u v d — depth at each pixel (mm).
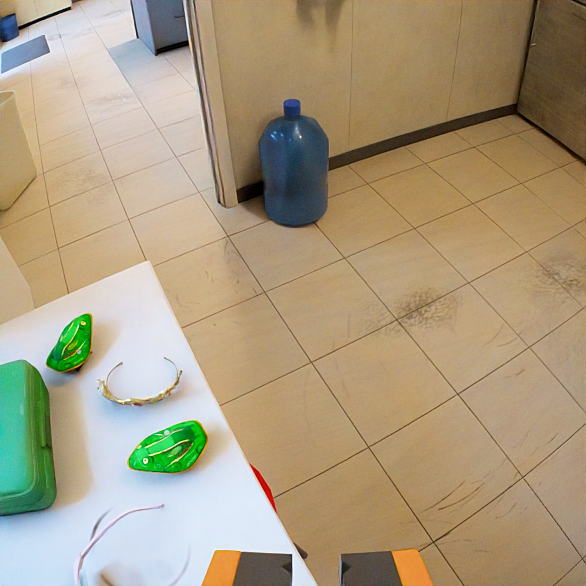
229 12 1444
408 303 1681
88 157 2374
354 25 1696
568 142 2232
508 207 1997
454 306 1664
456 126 2379
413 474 1292
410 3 1723
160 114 2611
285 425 1409
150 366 687
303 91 1818
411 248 1851
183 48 3275
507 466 1282
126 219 2028
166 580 494
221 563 77
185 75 2940
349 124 2050
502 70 2246
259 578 72
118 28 3799
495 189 2078
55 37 3920
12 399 569
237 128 1797
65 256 1902
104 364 691
